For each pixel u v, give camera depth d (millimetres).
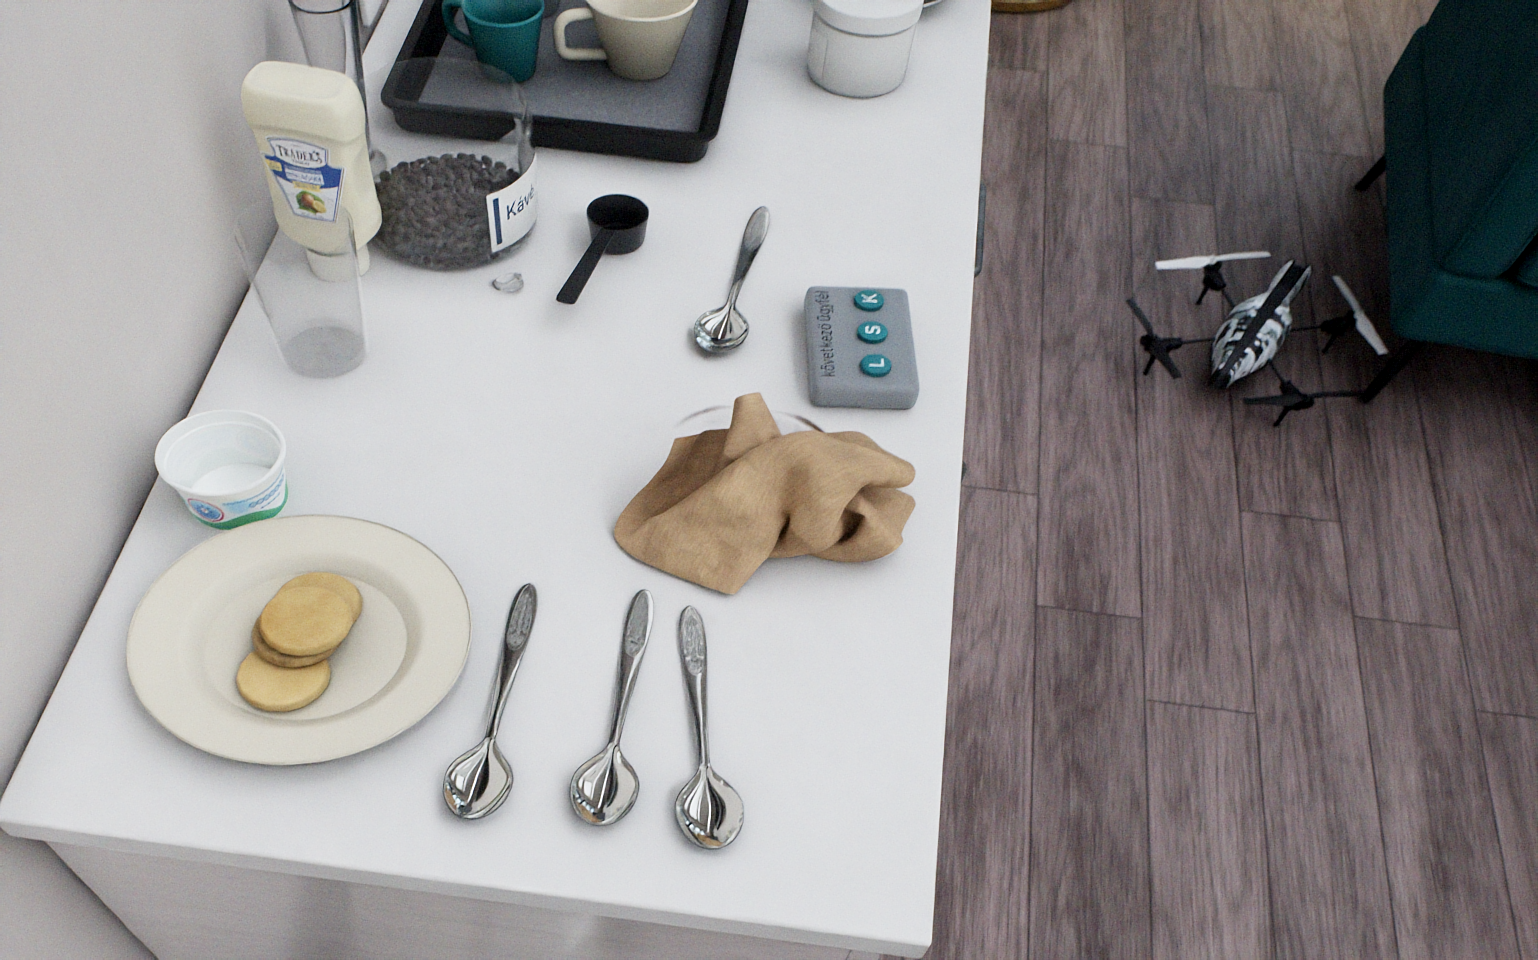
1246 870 1713
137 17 737
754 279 943
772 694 760
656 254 953
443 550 807
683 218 975
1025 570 1958
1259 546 1997
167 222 810
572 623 782
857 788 730
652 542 795
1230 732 1822
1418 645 1911
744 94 1056
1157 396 2155
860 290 908
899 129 1039
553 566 803
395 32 1083
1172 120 2543
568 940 796
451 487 833
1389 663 1892
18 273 664
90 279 732
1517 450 2119
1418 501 2055
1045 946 1649
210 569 774
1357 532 2018
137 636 746
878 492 831
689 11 1002
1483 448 2119
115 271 758
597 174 998
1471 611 1946
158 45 764
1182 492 2049
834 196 994
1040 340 2214
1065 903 1680
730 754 739
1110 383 2167
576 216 972
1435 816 1764
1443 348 2237
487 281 932
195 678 740
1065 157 2473
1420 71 2155
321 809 712
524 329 909
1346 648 1903
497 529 817
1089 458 2079
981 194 1145
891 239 970
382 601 779
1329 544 2004
